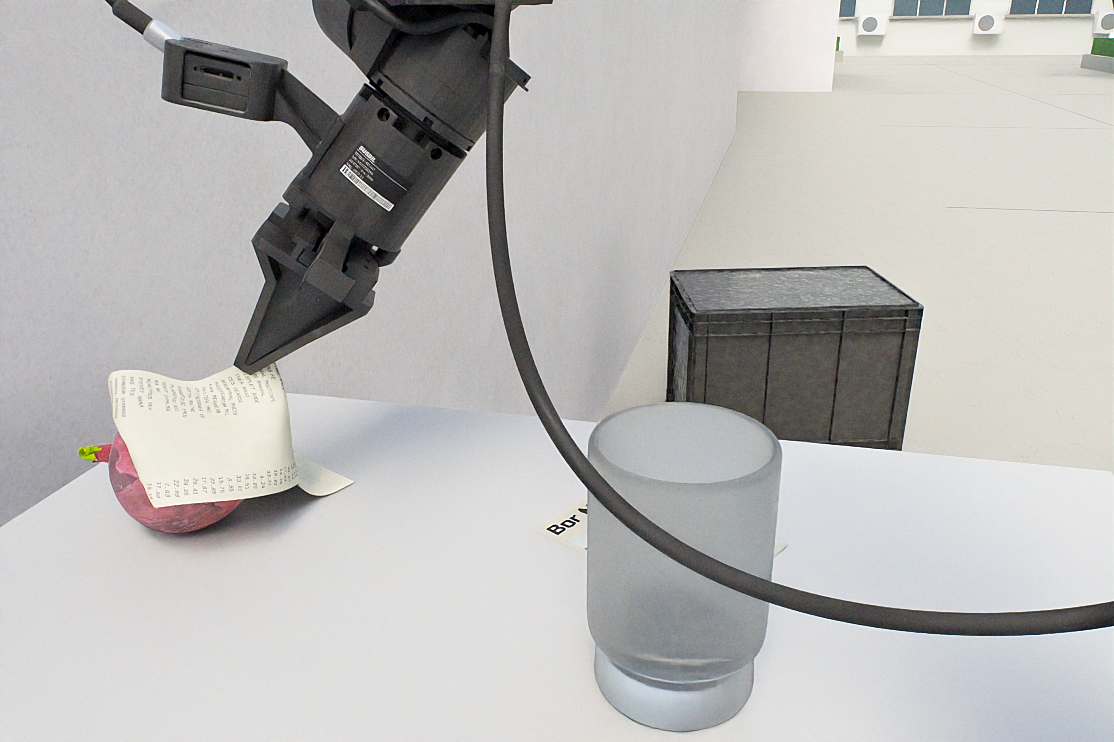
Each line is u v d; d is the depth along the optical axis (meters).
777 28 13.575
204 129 0.703
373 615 0.392
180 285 0.689
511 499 0.486
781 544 0.440
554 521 0.463
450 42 0.372
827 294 2.309
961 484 0.494
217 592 0.410
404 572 0.423
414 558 0.434
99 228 0.601
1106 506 0.470
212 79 0.369
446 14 0.371
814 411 2.309
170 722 0.334
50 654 0.371
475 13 0.368
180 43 0.362
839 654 0.364
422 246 1.162
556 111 1.796
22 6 0.526
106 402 0.620
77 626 0.388
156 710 0.340
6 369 0.536
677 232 4.268
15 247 0.535
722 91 6.634
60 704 0.343
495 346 1.513
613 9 2.293
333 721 0.333
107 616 0.394
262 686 0.351
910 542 0.440
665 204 3.712
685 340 2.367
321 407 0.606
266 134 0.788
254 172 0.775
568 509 0.474
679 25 3.706
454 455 0.536
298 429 0.574
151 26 0.371
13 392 0.542
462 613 0.393
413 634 0.380
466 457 0.533
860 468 0.513
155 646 0.375
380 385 1.067
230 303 0.755
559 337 1.981
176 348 0.690
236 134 0.745
